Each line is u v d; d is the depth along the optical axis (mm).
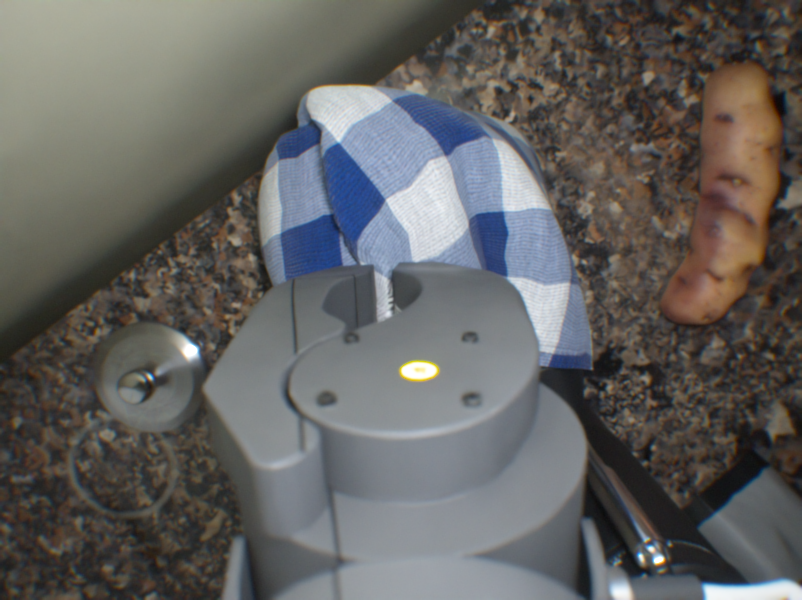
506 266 232
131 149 238
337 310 162
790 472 356
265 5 201
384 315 201
